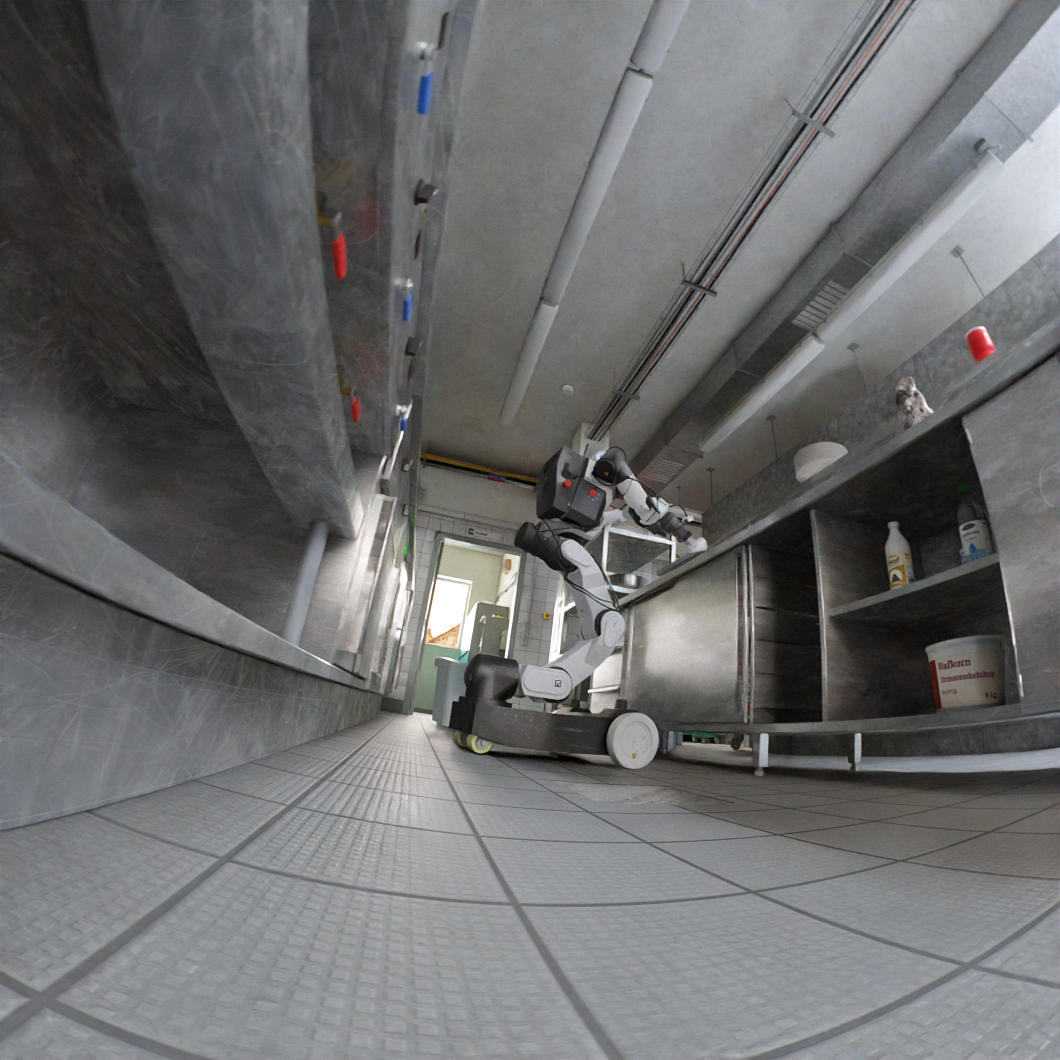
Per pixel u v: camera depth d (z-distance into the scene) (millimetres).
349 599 1004
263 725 634
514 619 5514
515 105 2194
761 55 1718
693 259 3024
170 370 830
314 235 372
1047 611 658
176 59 180
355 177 468
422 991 154
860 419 3182
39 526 144
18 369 602
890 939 193
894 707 1282
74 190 429
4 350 554
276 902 207
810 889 309
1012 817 431
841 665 1285
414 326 929
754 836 528
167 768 345
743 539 1772
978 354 1276
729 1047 119
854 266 2472
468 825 500
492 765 1212
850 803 762
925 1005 116
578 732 1575
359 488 1041
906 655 1370
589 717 1611
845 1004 136
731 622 1771
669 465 4945
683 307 3211
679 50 1792
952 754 2067
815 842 475
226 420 998
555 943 223
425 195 591
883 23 1264
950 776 1047
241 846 274
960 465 1116
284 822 362
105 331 715
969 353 2262
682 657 2065
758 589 1728
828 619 1332
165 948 125
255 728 597
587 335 3859
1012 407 796
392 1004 140
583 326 3771
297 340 434
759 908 278
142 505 890
